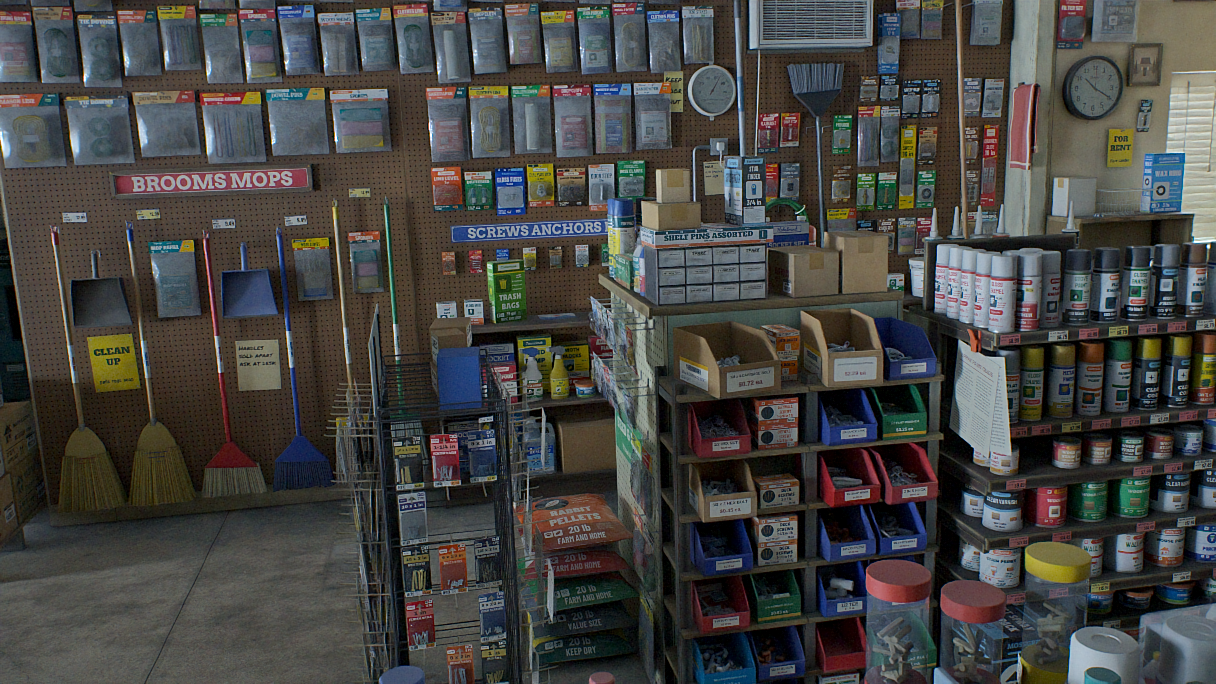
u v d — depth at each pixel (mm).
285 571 4358
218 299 4895
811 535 2890
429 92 4885
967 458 2971
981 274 2766
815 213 5418
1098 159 5441
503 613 2495
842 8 5105
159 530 4875
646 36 5064
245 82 4736
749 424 3045
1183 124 5666
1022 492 2852
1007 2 5409
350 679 3460
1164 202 5352
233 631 3831
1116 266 2764
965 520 2951
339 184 4906
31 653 3712
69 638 3818
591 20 4996
